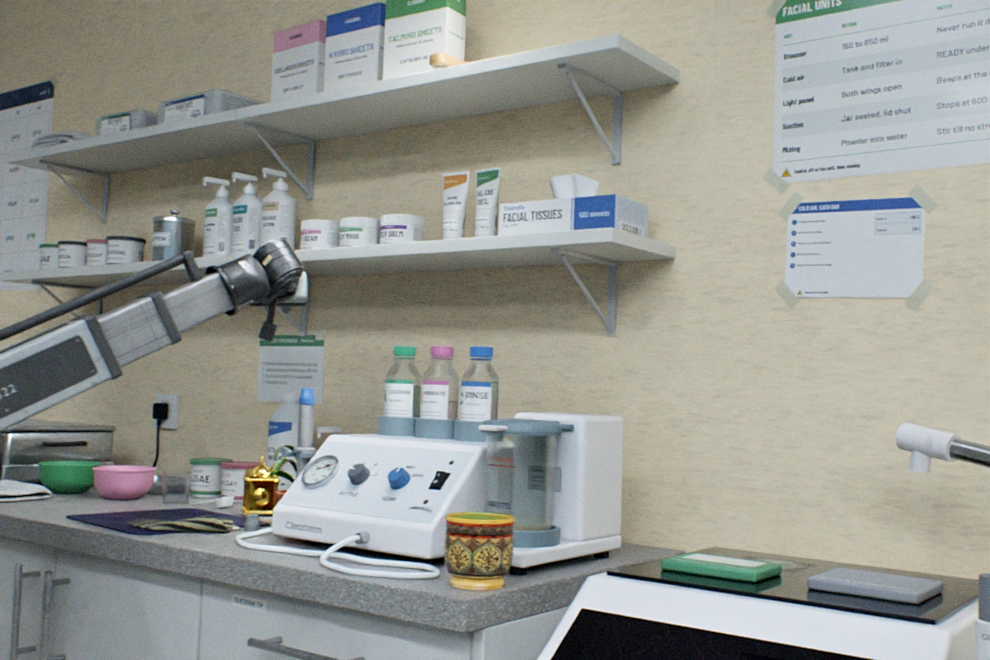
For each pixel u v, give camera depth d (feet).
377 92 6.290
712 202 5.717
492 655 4.208
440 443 5.220
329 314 7.396
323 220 6.830
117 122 8.001
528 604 4.414
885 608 3.760
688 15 5.884
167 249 7.790
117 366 4.884
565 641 4.038
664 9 5.977
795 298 5.396
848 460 5.186
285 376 7.605
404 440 5.366
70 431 8.449
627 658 3.858
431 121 6.917
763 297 5.506
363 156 7.307
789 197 5.461
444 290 6.791
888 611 3.707
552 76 5.843
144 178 8.801
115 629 5.591
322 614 4.700
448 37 6.360
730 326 5.604
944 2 5.065
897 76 5.173
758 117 5.594
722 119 5.716
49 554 6.007
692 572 4.341
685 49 5.880
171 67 8.688
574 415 5.069
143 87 8.901
